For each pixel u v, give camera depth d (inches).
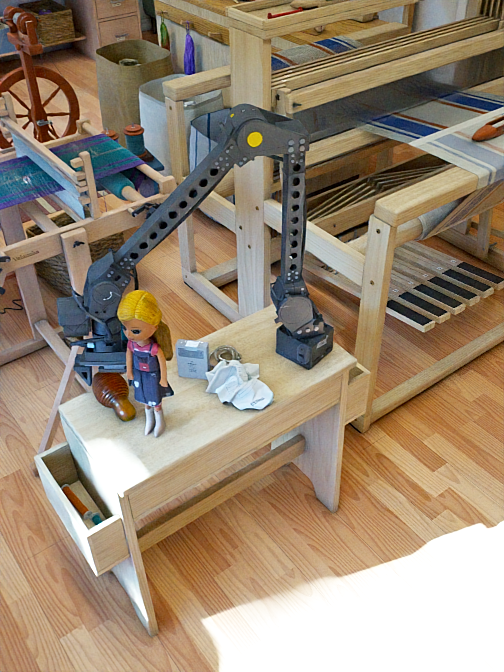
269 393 55.07
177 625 64.93
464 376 90.73
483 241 107.18
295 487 77.15
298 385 57.47
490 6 92.22
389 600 66.60
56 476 59.43
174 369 59.19
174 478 54.11
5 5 184.08
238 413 55.08
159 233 49.04
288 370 58.91
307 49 97.24
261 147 45.75
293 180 50.49
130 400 56.36
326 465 71.01
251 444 58.38
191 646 63.37
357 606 66.17
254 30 68.73
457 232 113.04
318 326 57.36
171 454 51.88
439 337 96.94
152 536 64.43
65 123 157.06
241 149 45.47
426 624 64.70
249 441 57.95
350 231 95.65
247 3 72.02
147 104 123.67
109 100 135.82
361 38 101.17
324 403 62.28
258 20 67.60
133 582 59.83
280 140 45.79
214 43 128.81
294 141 46.10
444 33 87.34
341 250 71.61
